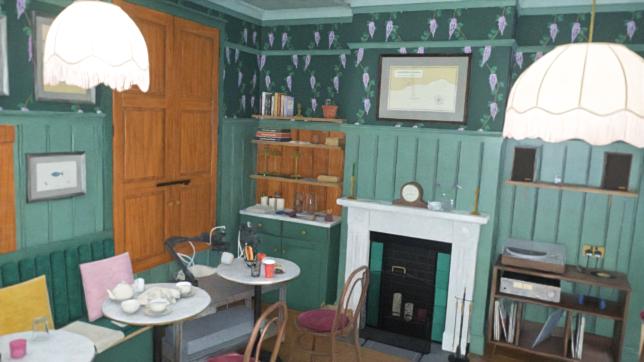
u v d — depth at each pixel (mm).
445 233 3930
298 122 4840
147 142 3705
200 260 4467
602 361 3575
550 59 2267
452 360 3805
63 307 3095
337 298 4497
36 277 2945
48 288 2999
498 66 3699
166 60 3790
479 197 3854
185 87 4016
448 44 3831
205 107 4262
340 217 4697
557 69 2189
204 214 4404
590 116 2071
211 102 4328
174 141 3959
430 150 3987
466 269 3873
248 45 4797
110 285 3248
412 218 4037
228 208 4775
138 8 3495
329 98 4716
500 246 4157
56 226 3124
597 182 3794
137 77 2237
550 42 3840
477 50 3753
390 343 4076
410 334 3900
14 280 2808
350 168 4313
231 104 4647
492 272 4176
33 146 2933
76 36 2085
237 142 4798
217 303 3431
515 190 4071
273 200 4944
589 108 2073
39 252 2969
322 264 4447
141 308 2720
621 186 3522
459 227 3855
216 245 3554
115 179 3465
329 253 4439
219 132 4479
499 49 3684
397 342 4102
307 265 4513
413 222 4037
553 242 3978
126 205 3584
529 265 3671
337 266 4643
